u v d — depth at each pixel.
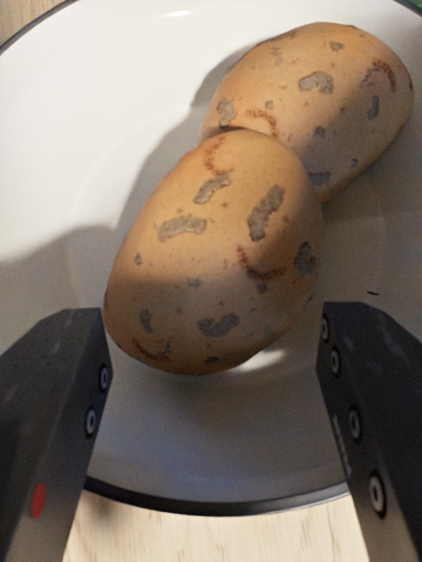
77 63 0.212
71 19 0.201
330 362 0.113
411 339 0.104
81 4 0.200
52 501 0.083
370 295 0.189
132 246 0.141
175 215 0.133
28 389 0.094
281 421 0.159
